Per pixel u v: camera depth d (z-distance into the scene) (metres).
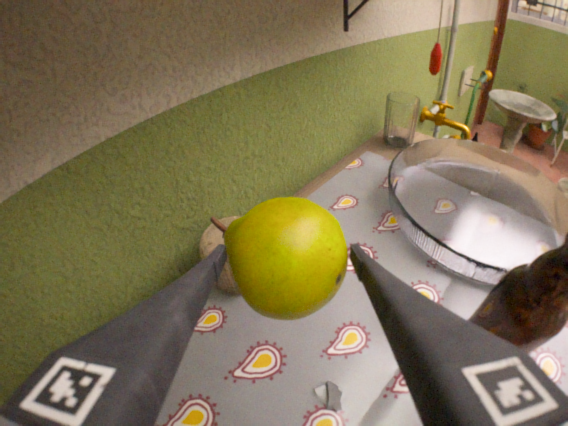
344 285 0.321
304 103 0.402
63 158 0.202
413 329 0.075
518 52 1.879
